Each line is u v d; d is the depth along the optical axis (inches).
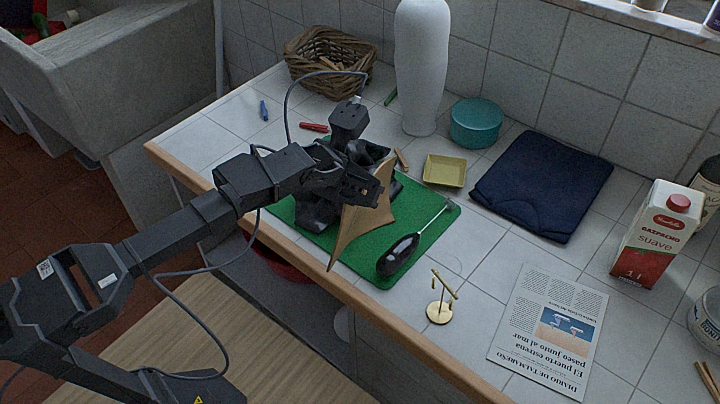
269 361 37.48
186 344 38.55
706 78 35.82
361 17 53.88
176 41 69.52
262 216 41.31
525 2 41.10
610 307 35.15
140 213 79.61
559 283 36.35
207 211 23.80
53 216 89.32
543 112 45.93
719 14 33.35
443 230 39.70
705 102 36.75
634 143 42.01
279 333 38.94
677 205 30.73
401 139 47.10
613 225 39.85
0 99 92.53
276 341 38.51
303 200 40.70
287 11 61.34
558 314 34.74
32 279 21.54
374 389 47.65
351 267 37.61
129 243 22.85
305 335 52.82
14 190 93.72
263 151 46.47
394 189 41.73
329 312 54.52
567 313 34.78
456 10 45.73
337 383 36.27
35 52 61.23
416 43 39.83
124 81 66.49
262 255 53.35
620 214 40.56
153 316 40.20
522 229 39.79
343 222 33.42
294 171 25.30
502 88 47.32
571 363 32.46
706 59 35.15
